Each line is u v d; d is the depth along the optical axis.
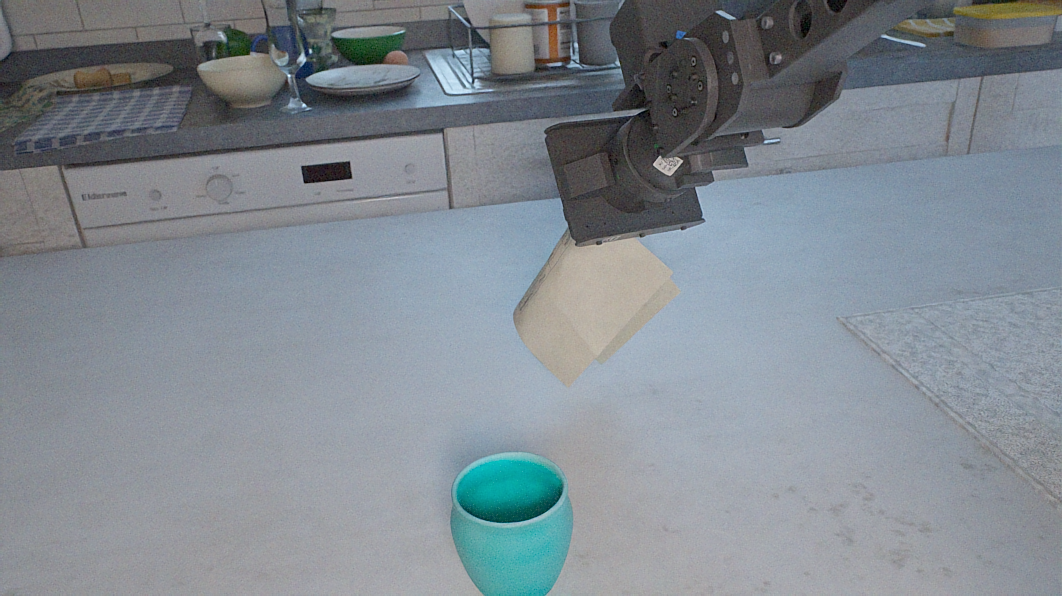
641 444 0.691
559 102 1.371
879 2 0.333
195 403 0.784
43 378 0.841
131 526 0.629
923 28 1.750
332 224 1.213
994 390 0.732
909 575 0.547
